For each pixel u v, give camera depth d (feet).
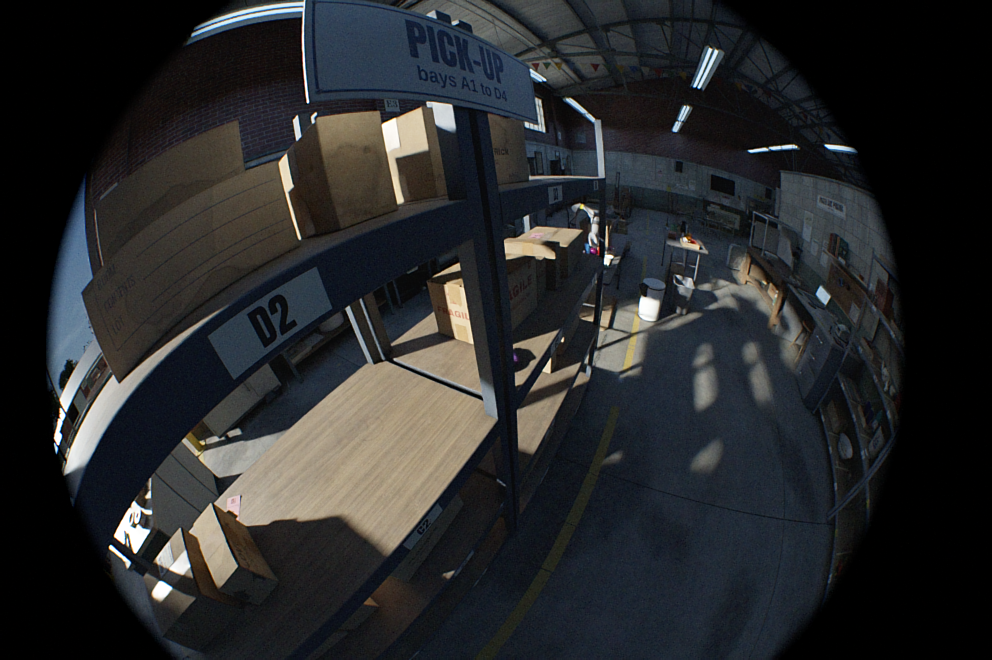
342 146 0.849
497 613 2.961
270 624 0.703
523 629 2.659
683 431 4.986
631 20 5.723
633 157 27.590
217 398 0.471
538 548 3.826
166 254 0.459
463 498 2.968
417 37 0.506
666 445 4.850
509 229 9.797
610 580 3.039
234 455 5.939
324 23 0.240
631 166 28.657
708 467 4.077
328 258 0.676
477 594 3.281
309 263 0.631
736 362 6.166
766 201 17.369
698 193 24.716
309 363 9.504
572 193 2.289
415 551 2.166
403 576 2.057
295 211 1.211
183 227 0.491
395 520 1.439
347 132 0.832
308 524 1.392
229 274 0.737
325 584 1.053
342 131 0.812
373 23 0.351
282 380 8.851
